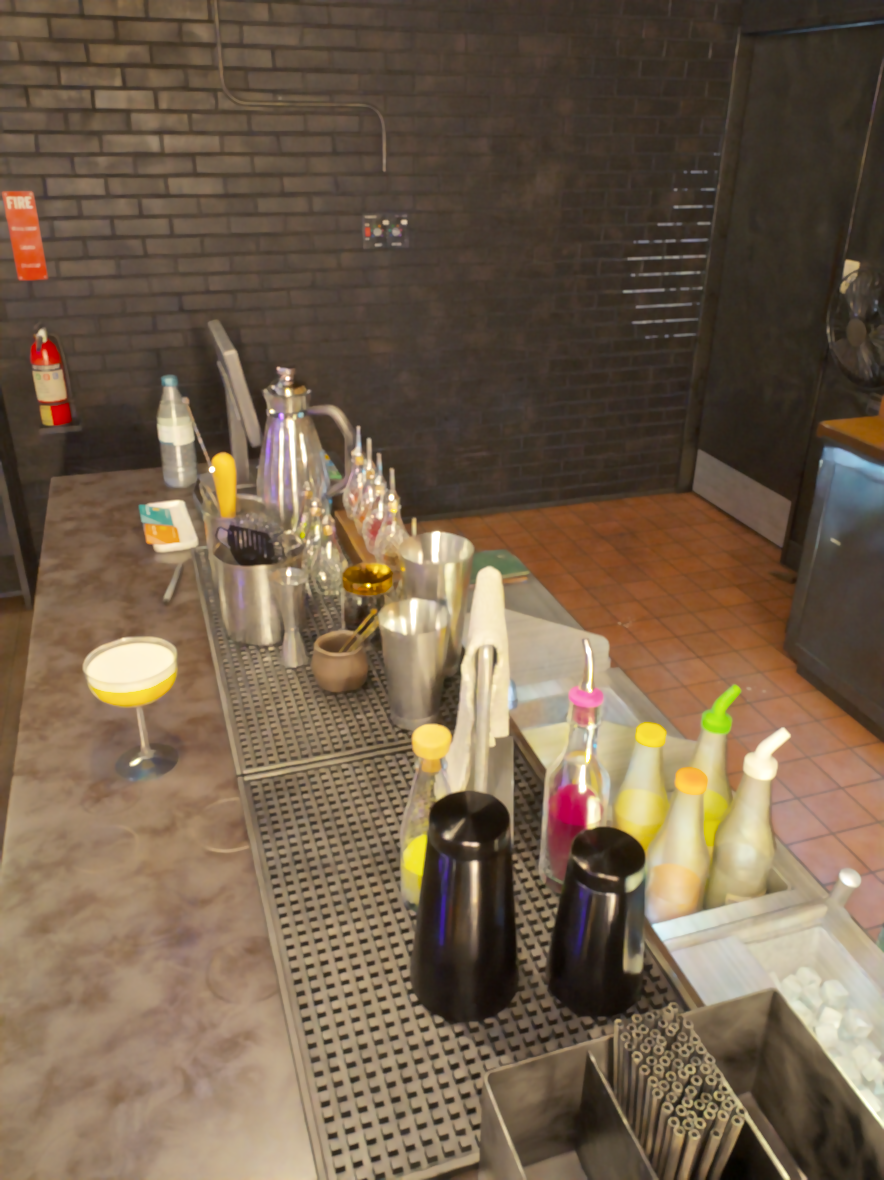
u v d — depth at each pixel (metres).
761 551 4.152
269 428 1.553
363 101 3.537
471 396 4.204
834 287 3.516
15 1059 0.717
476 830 0.687
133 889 0.874
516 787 1.007
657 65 3.818
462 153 3.733
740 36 3.850
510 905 0.721
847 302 3.247
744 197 4.071
